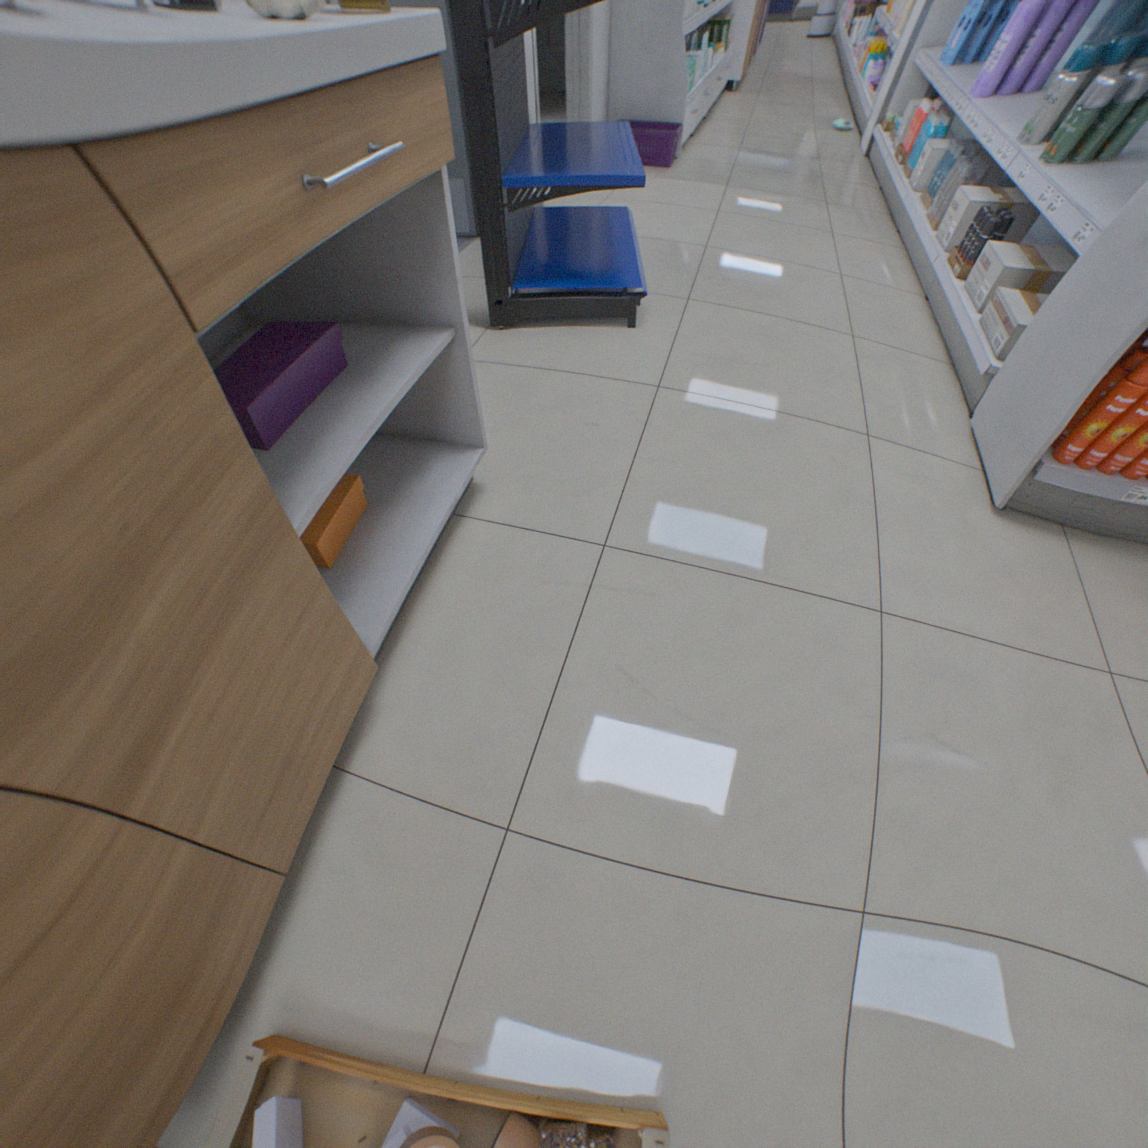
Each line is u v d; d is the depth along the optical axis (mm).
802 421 1410
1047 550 1167
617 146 1483
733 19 4291
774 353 1601
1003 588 1103
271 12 426
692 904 793
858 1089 627
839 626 1059
